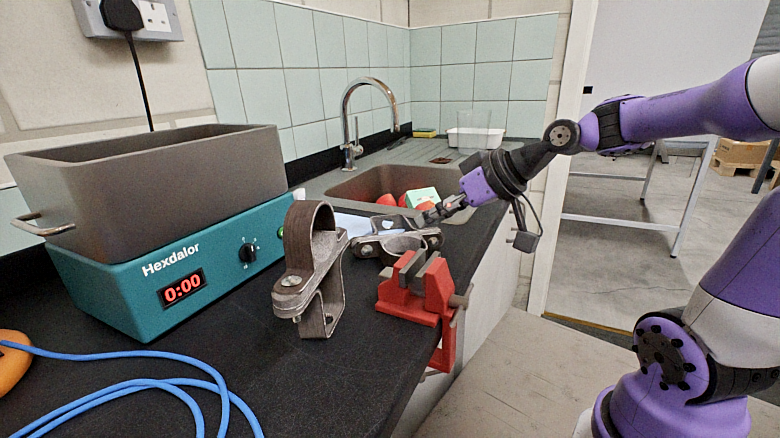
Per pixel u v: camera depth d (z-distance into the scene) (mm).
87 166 306
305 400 313
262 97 845
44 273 524
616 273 2077
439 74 1499
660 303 1801
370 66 1255
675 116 274
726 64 1749
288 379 336
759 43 3843
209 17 697
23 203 496
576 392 496
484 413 473
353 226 663
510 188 410
